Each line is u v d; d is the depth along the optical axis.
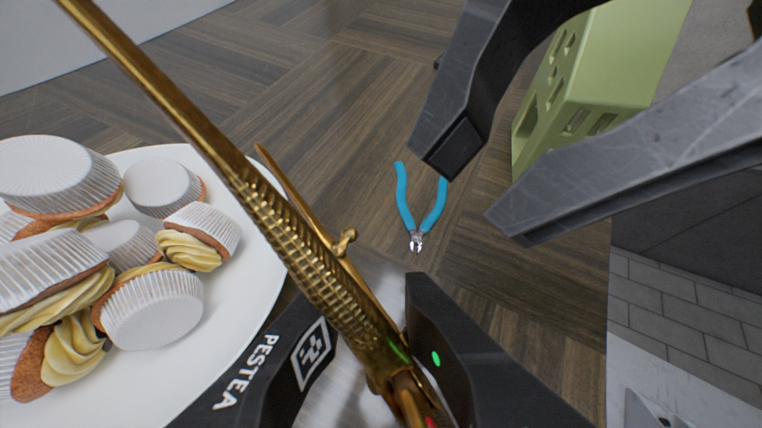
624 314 1.010
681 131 0.053
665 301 1.039
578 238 0.292
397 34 0.555
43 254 0.162
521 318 0.246
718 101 0.052
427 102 0.089
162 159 0.263
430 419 0.091
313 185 0.334
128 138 0.378
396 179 0.339
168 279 0.203
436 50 0.519
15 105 0.411
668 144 0.054
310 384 0.099
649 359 0.509
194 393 0.182
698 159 0.051
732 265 1.011
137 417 0.186
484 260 0.278
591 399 0.214
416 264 0.275
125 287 0.194
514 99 0.432
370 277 0.268
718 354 0.948
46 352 0.182
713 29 0.642
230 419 0.067
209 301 0.246
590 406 0.212
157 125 0.394
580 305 0.253
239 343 0.201
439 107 0.086
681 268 1.106
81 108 0.412
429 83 0.458
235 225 0.248
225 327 0.225
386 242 0.289
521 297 0.257
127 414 0.191
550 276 0.269
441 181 0.328
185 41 0.530
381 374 0.098
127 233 0.226
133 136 0.381
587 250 0.284
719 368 0.926
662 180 0.070
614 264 1.119
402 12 0.613
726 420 0.467
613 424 0.449
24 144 0.203
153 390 0.201
